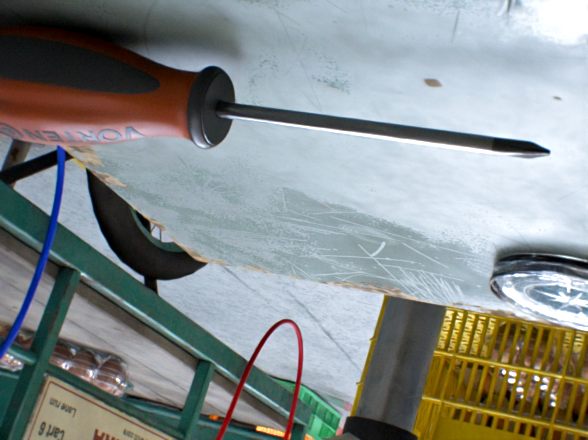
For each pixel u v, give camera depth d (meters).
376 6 0.215
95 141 0.259
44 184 3.365
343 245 0.362
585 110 0.230
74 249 1.496
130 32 0.258
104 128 0.254
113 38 0.264
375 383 0.740
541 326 1.578
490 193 0.286
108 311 1.628
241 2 0.229
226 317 4.374
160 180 0.354
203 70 0.247
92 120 0.253
